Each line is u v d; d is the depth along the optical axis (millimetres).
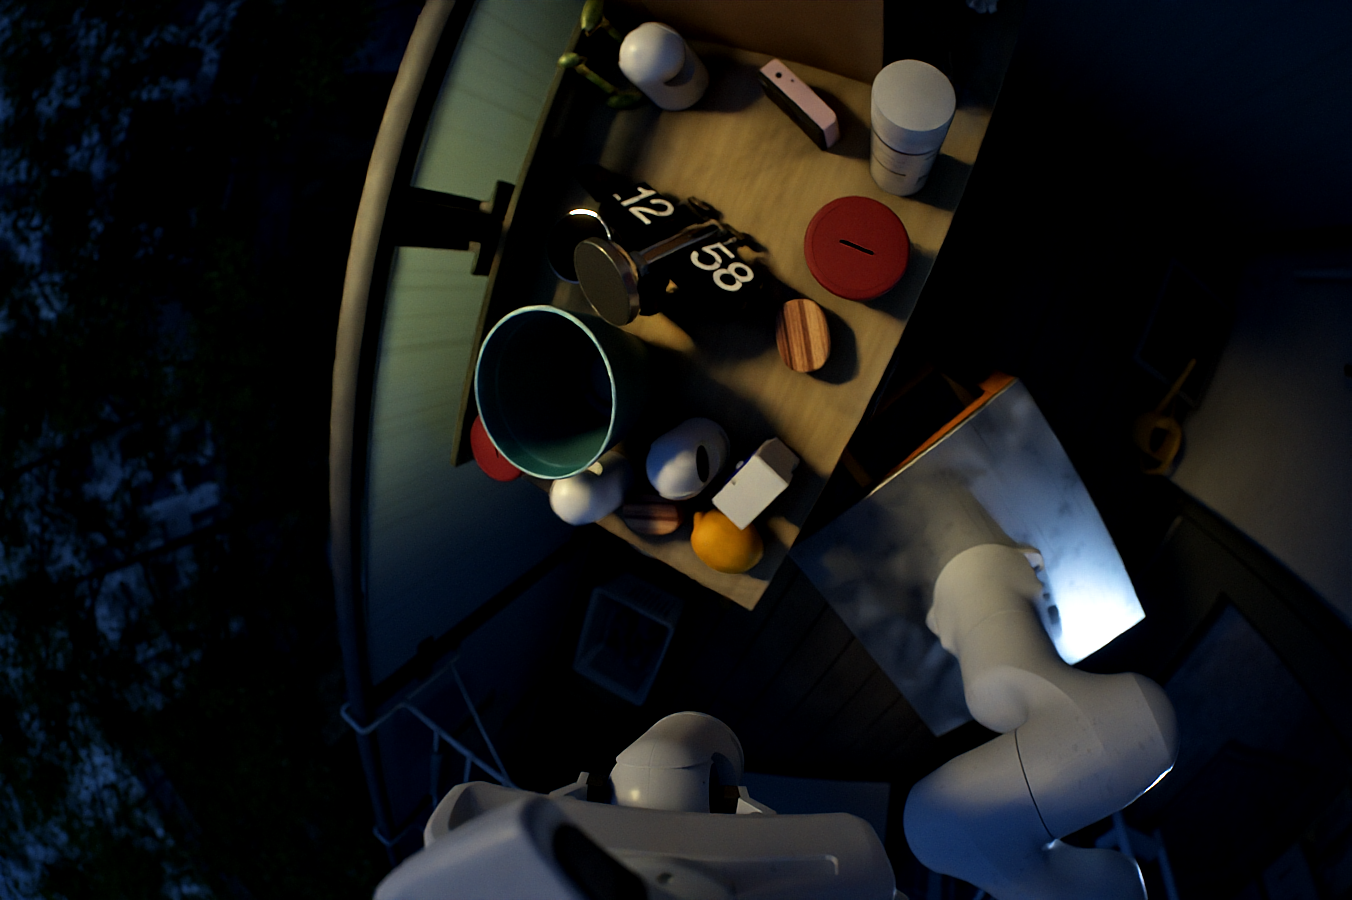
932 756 1535
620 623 1758
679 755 237
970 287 1116
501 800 183
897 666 651
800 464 573
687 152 512
